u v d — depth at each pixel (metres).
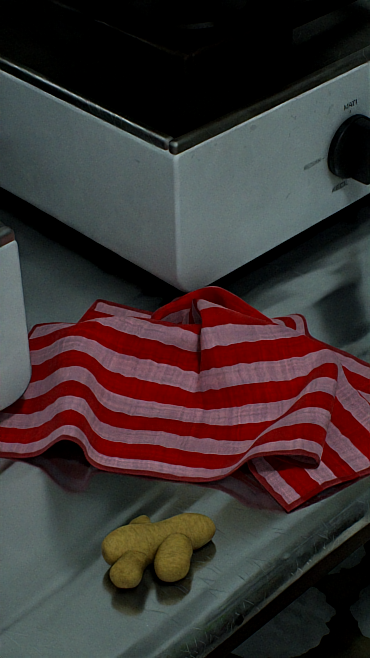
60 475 0.959
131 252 1.109
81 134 1.088
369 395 1.020
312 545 0.909
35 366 1.041
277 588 0.895
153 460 0.964
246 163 1.073
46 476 0.959
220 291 1.070
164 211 1.050
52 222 1.232
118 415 1.007
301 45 1.157
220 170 1.054
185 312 1.084
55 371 1.018
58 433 0.959
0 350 0.956
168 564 0.860
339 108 1.129
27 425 1.000
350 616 1.403
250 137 1.062
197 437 0.986
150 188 1.051
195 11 1.206
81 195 1.127
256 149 1.074
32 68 1.133
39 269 1.171
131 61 1.139
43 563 0.891
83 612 0.856
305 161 1.127
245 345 1.001
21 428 0.998
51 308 1.123
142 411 1.011
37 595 0.869
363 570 1.455
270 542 0.901
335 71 1.106
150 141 1.026
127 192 1.076
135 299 1.131
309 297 1.127
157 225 1.065
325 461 0.955
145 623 0.847
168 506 0.931
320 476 0.941
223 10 1.220
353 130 1.136
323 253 1.180
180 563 0.862
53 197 1.161
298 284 1.143
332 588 1.435
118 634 0.841
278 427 0.956
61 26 1.200
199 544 0.888
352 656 1.361
